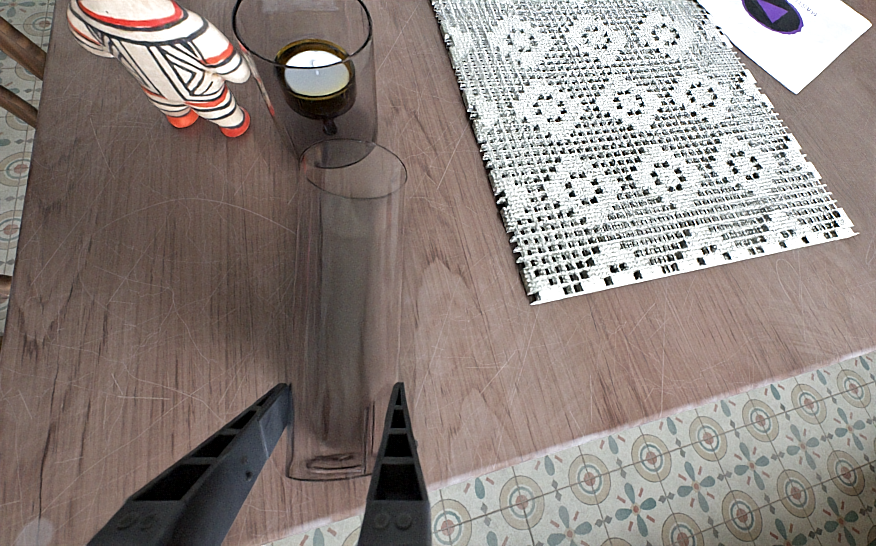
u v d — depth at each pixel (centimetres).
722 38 34.1
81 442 16.6
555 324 22.1
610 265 23.7
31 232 19.6
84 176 21.1
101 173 21.4
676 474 93.5
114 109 23.0
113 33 16.3
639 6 34.7
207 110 20.8
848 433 104.5
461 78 27.9
